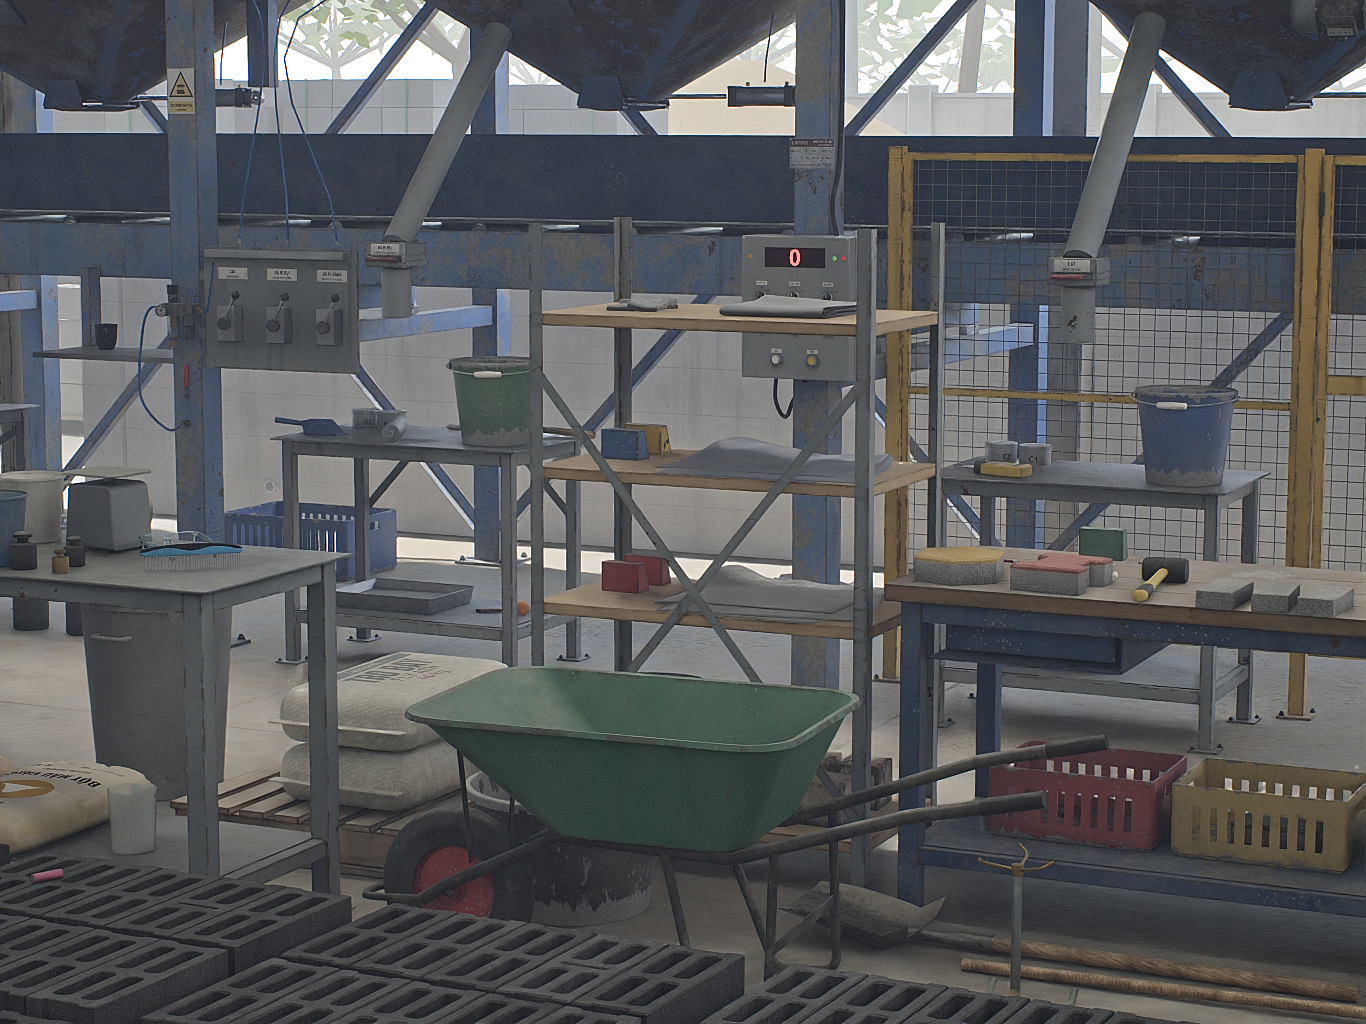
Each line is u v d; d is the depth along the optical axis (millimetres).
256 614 10529
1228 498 8271
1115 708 8863
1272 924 6473
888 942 6227
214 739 6063
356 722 6943
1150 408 8234
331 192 10240
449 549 12142
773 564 11744
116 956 5119
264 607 10682
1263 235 8770
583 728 6227
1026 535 10714
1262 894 6121
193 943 5233
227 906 5447
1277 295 8694
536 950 5195
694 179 9579
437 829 6083
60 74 10815
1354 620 5925
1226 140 8712
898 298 9118
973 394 9062
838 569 8864
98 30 10484
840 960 6063
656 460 7026
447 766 7074
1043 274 9008
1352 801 6231
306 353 9482
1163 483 8257
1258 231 8850
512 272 9833
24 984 4982
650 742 5576
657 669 9484
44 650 9804
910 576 6475
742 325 6619
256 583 6185
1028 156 8884
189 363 9703
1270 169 8710
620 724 6205
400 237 9206
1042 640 6359
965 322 9884
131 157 10523
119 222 10936
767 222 9564
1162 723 8642
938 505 6974
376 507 11637
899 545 9237
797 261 8543
